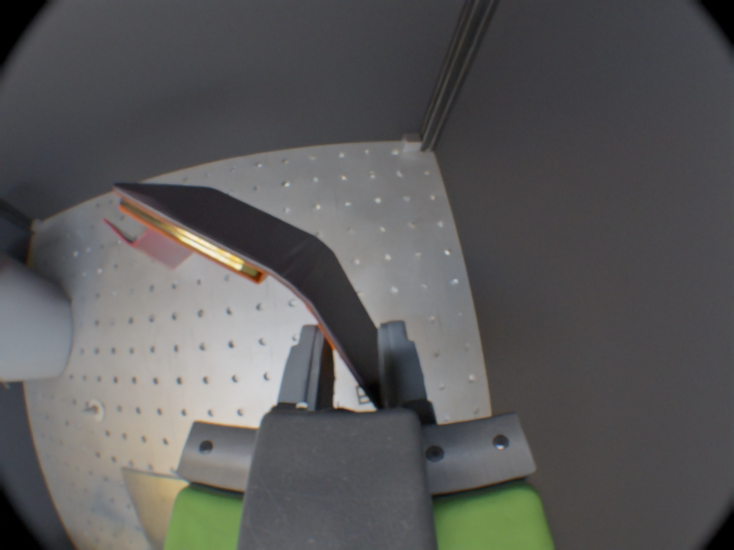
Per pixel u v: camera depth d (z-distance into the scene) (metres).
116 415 0.337
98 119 0.265
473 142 0.377
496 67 0.273
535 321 0.299
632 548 0.093
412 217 0.487
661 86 0.091
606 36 0.115
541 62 0.201
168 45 0.218
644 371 0.148
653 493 0.104
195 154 0.441
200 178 0.468
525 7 0.182
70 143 0.269
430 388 0.417
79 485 0.262
